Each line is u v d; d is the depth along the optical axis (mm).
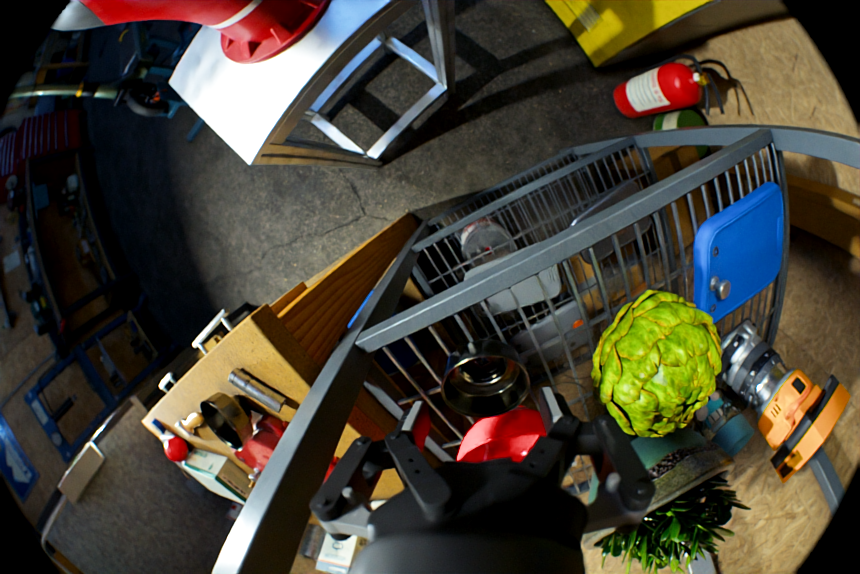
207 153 942
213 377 246
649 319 152
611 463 76
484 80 769
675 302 151
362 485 108
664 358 133
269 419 251
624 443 82
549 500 70
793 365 167
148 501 364
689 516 95
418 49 730
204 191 1032
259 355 215
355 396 210
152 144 897
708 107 322
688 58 283
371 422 273
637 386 145
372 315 300
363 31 231
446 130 873
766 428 96
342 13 204
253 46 211
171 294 1359
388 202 1012
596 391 200
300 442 140
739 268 150
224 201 1051
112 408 879
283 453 135
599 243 504
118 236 1208
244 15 141
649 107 551
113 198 1061
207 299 1325
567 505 65
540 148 861
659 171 574
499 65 733
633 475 64
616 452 79
